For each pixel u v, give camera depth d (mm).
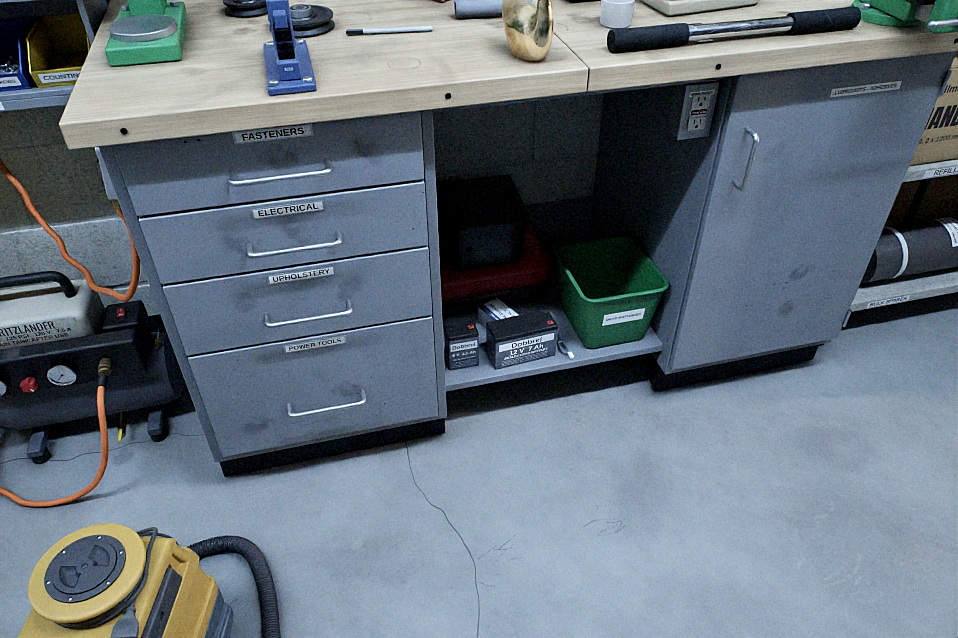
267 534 1537
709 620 1389
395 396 1545
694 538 1526
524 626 1381
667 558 1491
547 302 1864
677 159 1524
